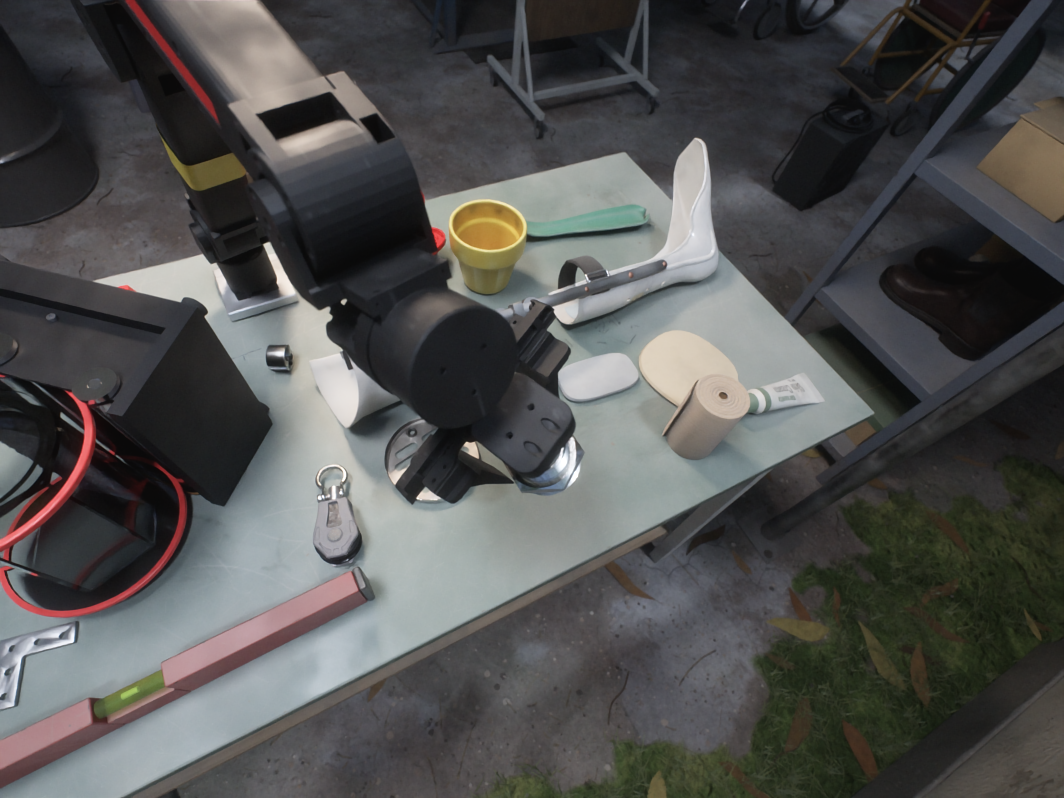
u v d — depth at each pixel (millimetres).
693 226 737
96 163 1963
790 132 2467
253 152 226
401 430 614
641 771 1097
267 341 671
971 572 1389
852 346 1455
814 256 2013
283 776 1049
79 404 406
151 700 434
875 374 1408
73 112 2113
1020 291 1100
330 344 677
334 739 1088
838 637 1273
